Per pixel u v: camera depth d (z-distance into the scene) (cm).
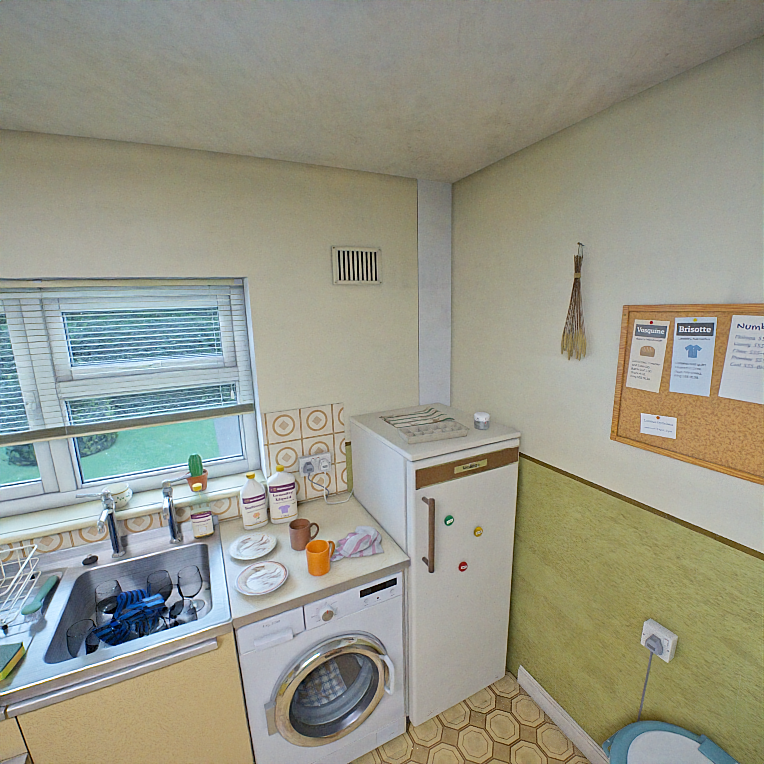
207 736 115.2
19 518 139.6
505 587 160.7
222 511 162.5
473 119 120.8
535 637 167.6
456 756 148.9
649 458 115.2
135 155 128.5
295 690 124.0
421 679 148.1
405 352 189.6
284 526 159.2
